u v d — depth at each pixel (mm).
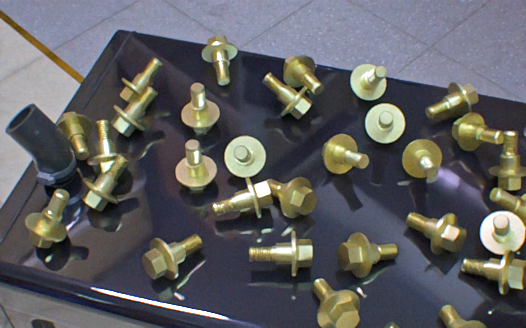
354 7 1149
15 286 574
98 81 709
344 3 1156
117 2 1169
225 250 581
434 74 1047
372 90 677
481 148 646
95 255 580
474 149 644
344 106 682
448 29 1111
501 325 534
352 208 606
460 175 626
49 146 590
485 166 632
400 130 641
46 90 1040
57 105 1020
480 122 642
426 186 619
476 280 559
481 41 1092
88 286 562
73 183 628
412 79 1041
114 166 600
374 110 646
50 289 566
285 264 572
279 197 598
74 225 600
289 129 665
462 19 1126
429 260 572
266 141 656
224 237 590
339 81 704
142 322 553
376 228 592
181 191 621
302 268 569
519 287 537
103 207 602
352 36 1103
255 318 542
